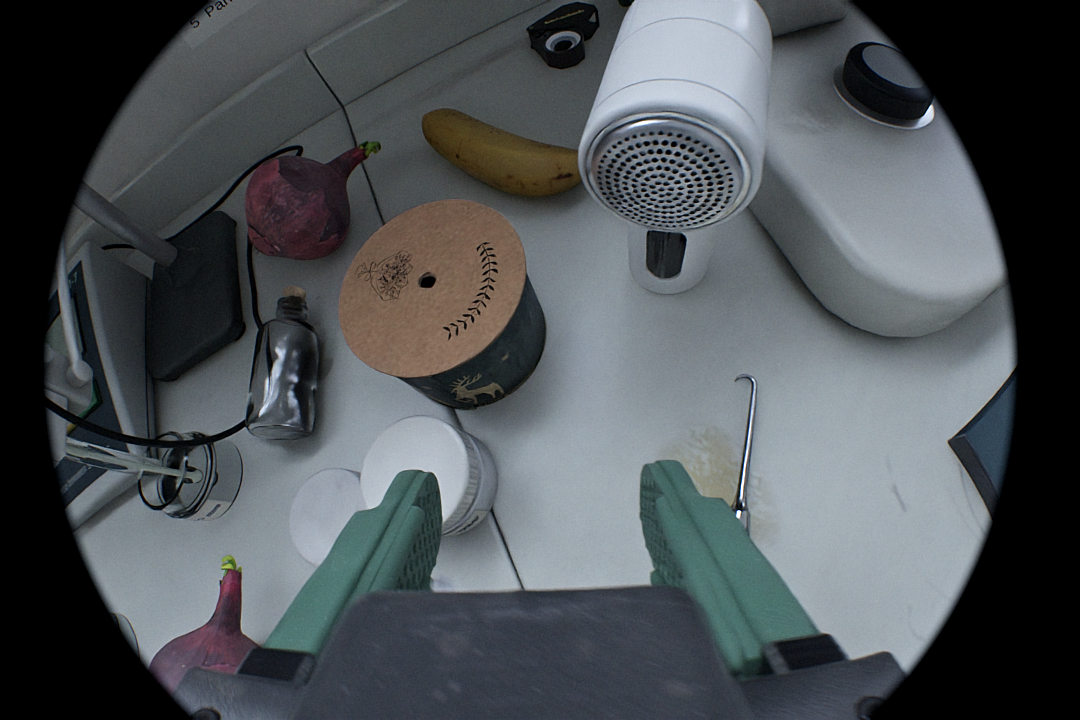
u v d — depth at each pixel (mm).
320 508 230
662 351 231
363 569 84
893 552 172
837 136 191
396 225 217
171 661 164
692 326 232
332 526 224
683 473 115
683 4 119
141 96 307
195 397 300
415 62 376
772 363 215
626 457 216
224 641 185
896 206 172
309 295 306
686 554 84
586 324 247
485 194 300
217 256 323
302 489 236
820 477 191
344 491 230
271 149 386
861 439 192
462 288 193
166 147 341
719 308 232
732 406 213
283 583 233
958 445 173
